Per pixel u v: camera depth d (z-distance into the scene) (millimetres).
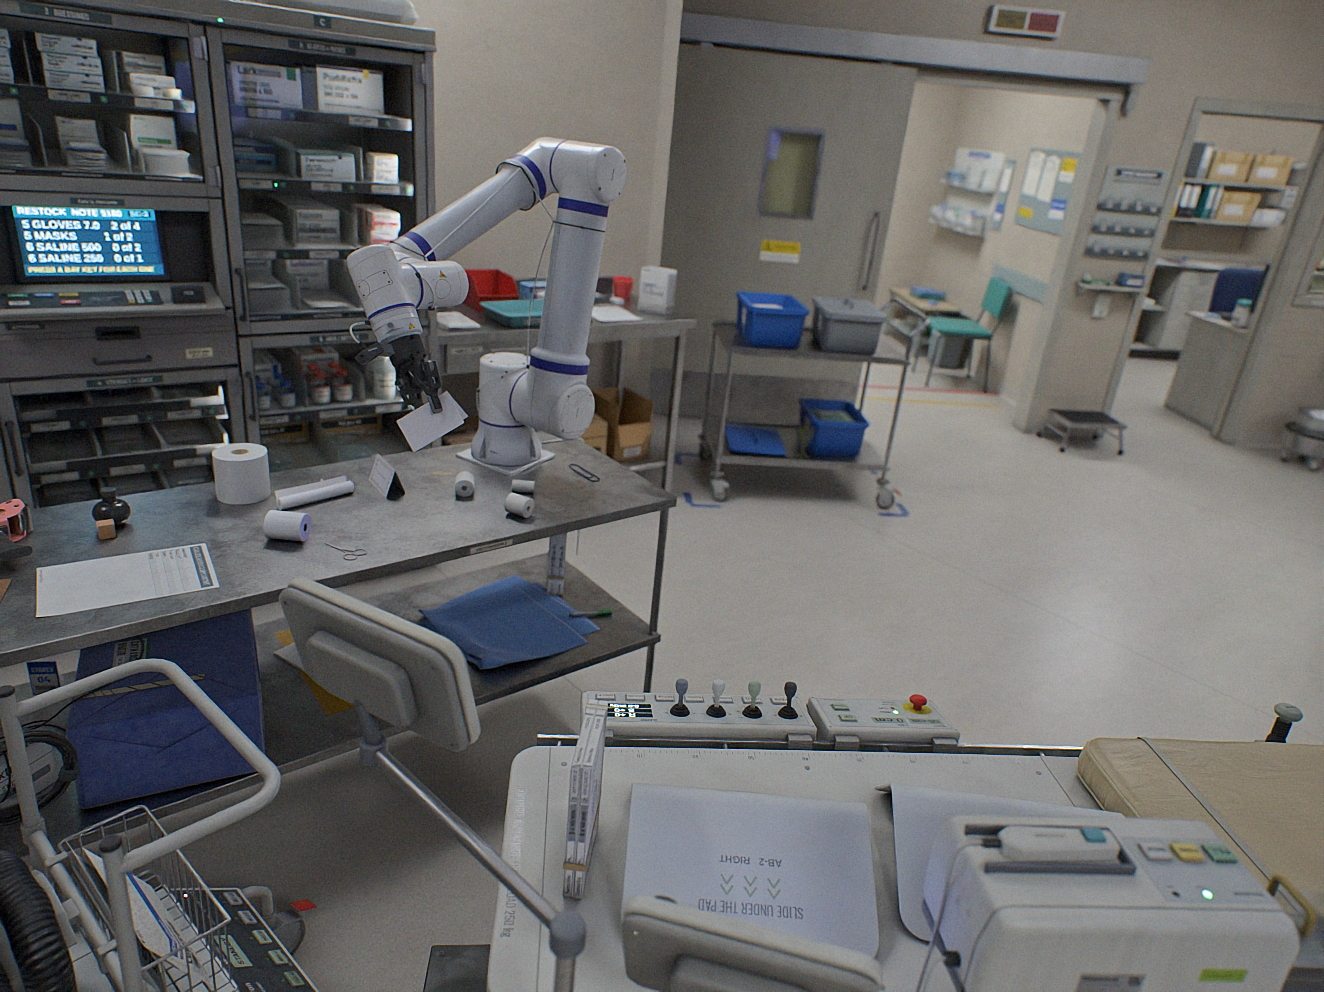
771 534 4341
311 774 2582
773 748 1682
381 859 2324
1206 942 947
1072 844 995
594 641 2568
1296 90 5522
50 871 1427
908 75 5211
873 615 3708
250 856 2300
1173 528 4877
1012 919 925
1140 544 4638
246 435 3125
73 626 1668
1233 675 3543
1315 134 8622
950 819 1056
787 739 1683
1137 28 5306
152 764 1861
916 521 4647
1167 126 5535
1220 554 4614
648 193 4514
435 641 1105
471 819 2475
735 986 971
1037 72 5231
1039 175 6712
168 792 1905
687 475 4947
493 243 4141
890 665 3373
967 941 972
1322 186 5750
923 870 1344
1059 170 6443
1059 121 6500
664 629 3459
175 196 2757
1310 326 6122
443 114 3811
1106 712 3227
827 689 3192
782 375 5845
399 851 2353
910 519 4664
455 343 3566
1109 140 5524
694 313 5637
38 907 1255
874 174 5406
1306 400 6334
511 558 3877
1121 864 991
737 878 1295
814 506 4707
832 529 4460
